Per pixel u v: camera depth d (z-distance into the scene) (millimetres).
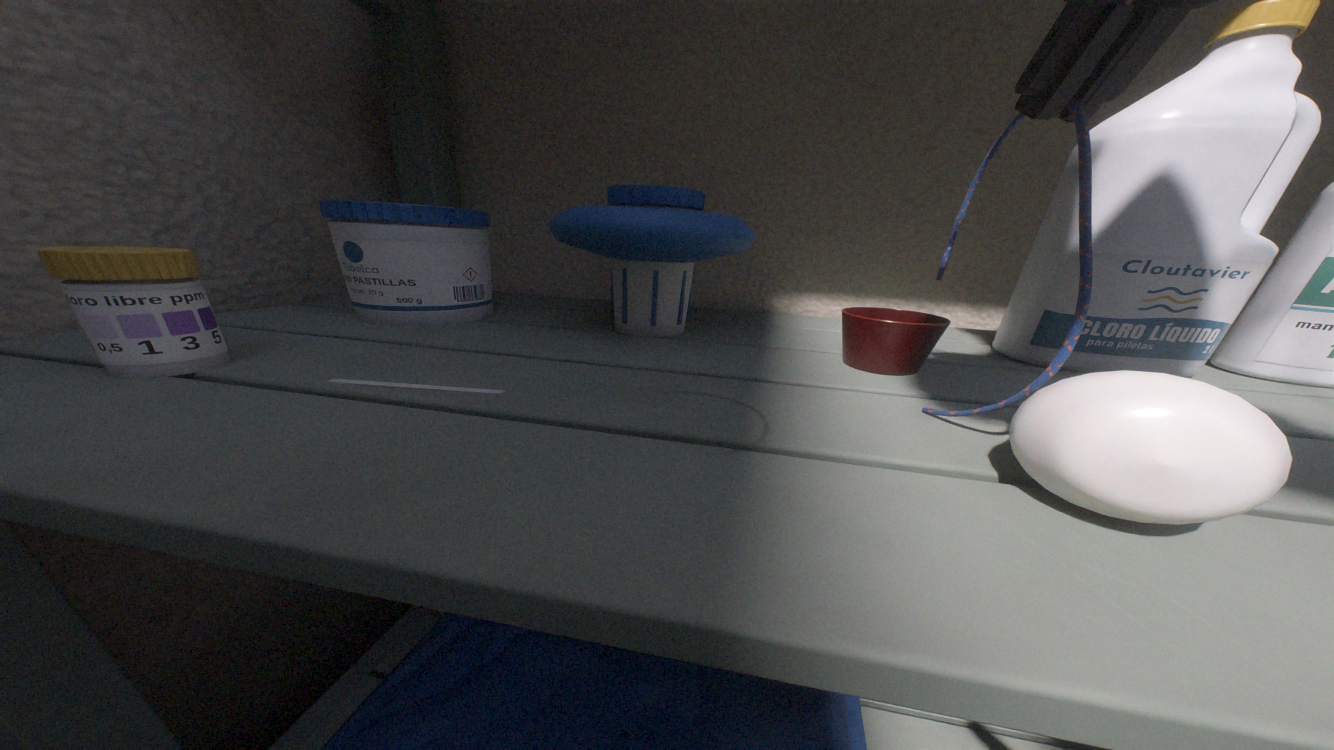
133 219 323
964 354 352
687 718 471
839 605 99
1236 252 268
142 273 197
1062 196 305
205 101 351
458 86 487
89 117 295
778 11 408
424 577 104
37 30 269
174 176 340
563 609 99
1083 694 82
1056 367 156
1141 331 293
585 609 97
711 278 522
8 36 260
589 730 454
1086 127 151
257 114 386
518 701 478
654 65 444
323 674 549
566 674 509
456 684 492
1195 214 262
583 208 293
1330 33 350
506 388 222
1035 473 139
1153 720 80
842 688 92
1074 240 293
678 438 183
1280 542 130
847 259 486
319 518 118
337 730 441
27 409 172
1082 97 157
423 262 331
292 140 416
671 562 109
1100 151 278
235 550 114
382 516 120
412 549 109
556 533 117
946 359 332
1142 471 114
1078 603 103
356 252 321
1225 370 345
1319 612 104
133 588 357
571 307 474
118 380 206
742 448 179
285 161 413
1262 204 281
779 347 347
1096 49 145
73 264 184
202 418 172
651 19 429
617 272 342
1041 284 315
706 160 471
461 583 102
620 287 345
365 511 122
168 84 329
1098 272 287
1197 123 247
